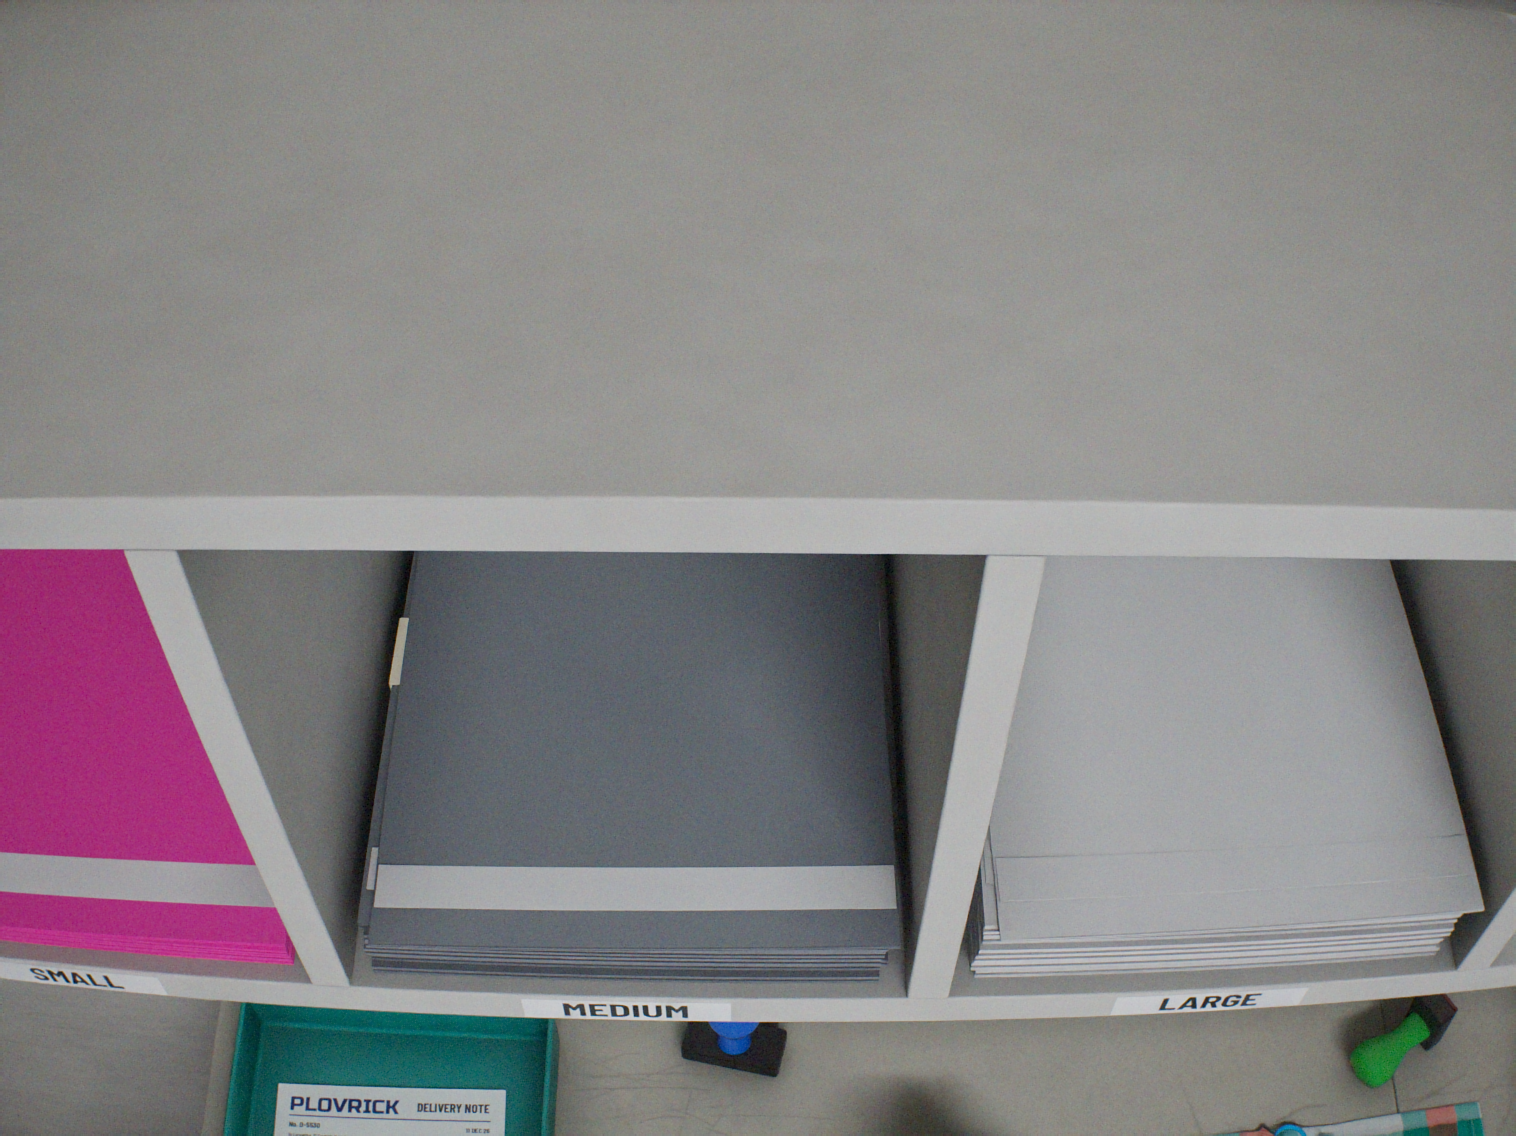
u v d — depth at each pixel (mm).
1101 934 522
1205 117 466
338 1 504
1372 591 614
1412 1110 1007
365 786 582
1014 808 553
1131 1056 1041
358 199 435
